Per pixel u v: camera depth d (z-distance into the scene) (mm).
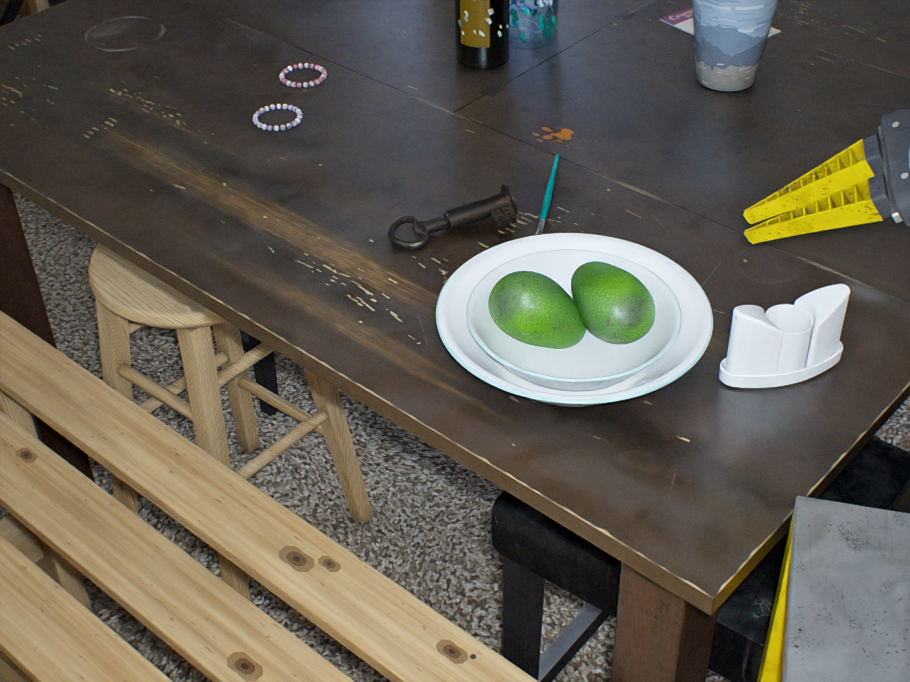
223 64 1730
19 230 1866
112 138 1576
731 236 1383
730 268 1336
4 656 1769
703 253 1358
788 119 1583
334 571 1397
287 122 1600
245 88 1674
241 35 1800
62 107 1642
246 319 1285
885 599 942
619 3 1862
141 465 1533
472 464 1132
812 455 1114
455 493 2345
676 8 1845
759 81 1664
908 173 995
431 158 1524
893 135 1033
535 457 1118
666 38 1768
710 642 1214
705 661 1229
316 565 1404
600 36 1777
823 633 919
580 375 1191
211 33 1807
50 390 1645
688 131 1564
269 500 1483
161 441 1566
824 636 916
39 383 1657
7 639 1332
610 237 1274
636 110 1608
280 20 1836
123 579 1393
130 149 1554
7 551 1429
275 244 1387
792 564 971
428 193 1463
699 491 1082
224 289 1323
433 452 2431
